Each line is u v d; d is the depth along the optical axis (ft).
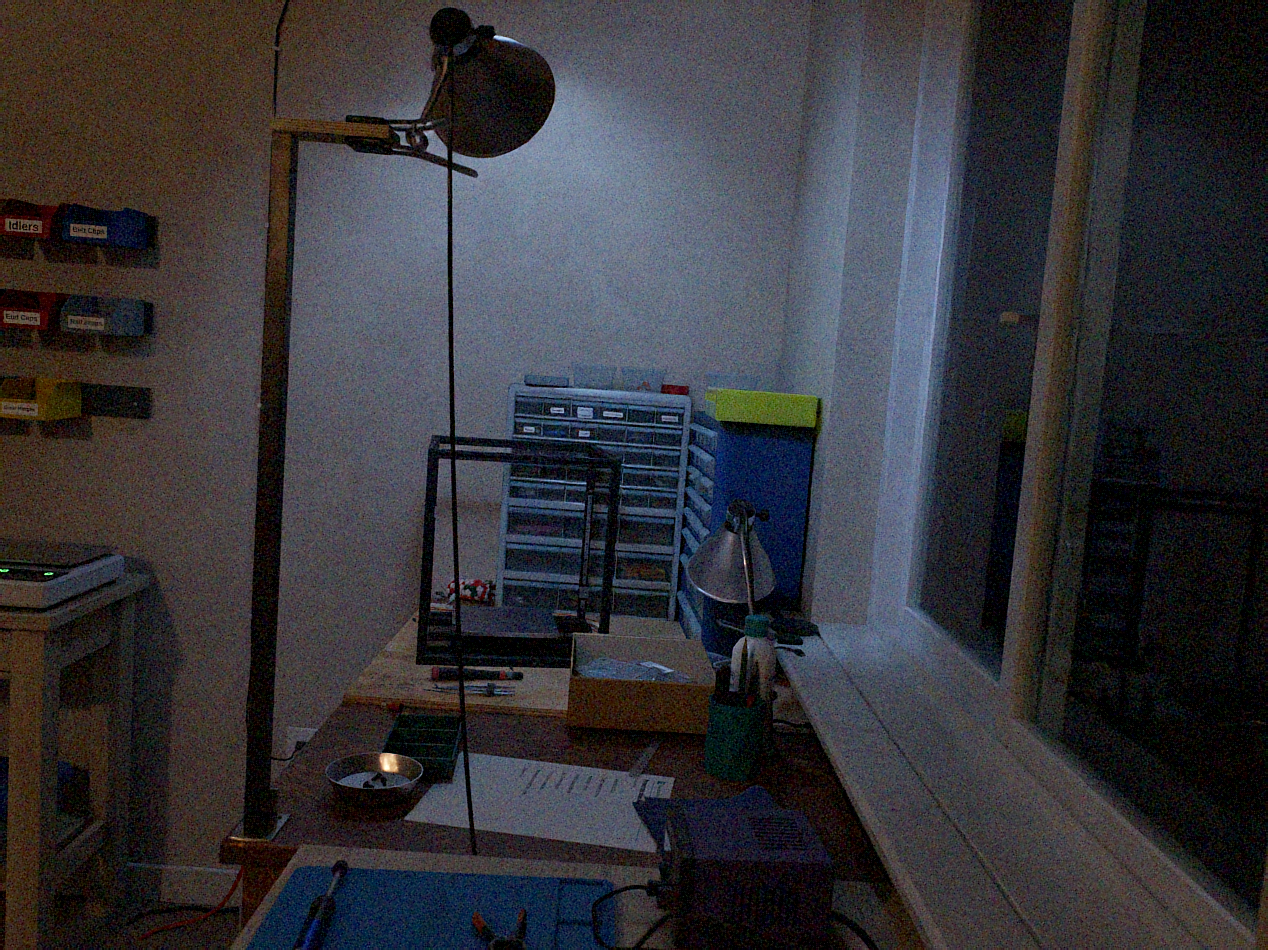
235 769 7.734
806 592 5.839
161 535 7.568
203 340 7.443
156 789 7.742
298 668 7.669
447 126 3.731
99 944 7.190
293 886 3.174
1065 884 2.785
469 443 6.517
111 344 7.438
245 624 7.635
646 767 4.525
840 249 5.590
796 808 4.210
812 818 4.125
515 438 7.142
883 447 5.571
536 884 3.284
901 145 5.426
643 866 3.618
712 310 7.461
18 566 6.623
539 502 7.031
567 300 7.444
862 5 5.483
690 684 4.858
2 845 6.947
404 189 7.361
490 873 3.384
